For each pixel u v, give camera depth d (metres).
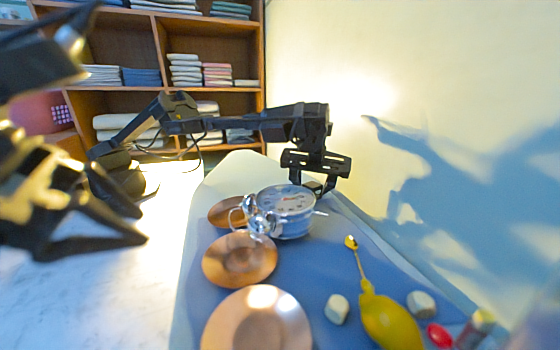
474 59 0.265
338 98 0.555
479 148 0.271
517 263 0.248
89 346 0.266
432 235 0.346
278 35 0.940
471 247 0.293
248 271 0.317
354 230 0.414
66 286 0.342
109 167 0.579
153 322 0.293
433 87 0.317
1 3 1.071
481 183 0.273
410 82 0.353
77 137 1.048
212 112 1.278
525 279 0.243
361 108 0.475
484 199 0.272
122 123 1.117
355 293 0.288
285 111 0.363
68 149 0.977
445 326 0.251
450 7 0.284
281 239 0.386
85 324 0.290
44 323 0.290
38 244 0.143
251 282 0.291
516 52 0.229
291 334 0.236
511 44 0.232
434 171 0.331
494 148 0.256
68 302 0.318
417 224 0.371
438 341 0.228
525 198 0.235
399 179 0.397
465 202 0.293
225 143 1.375
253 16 1.214
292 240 0.384
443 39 0.297
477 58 0.262
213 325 0.240
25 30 0.145
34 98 0.928
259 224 0.330
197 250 0.355
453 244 0.315
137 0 0.939
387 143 0.415
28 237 0.139
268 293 0.277
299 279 0.308
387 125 0.409
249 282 0.291
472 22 0.263
